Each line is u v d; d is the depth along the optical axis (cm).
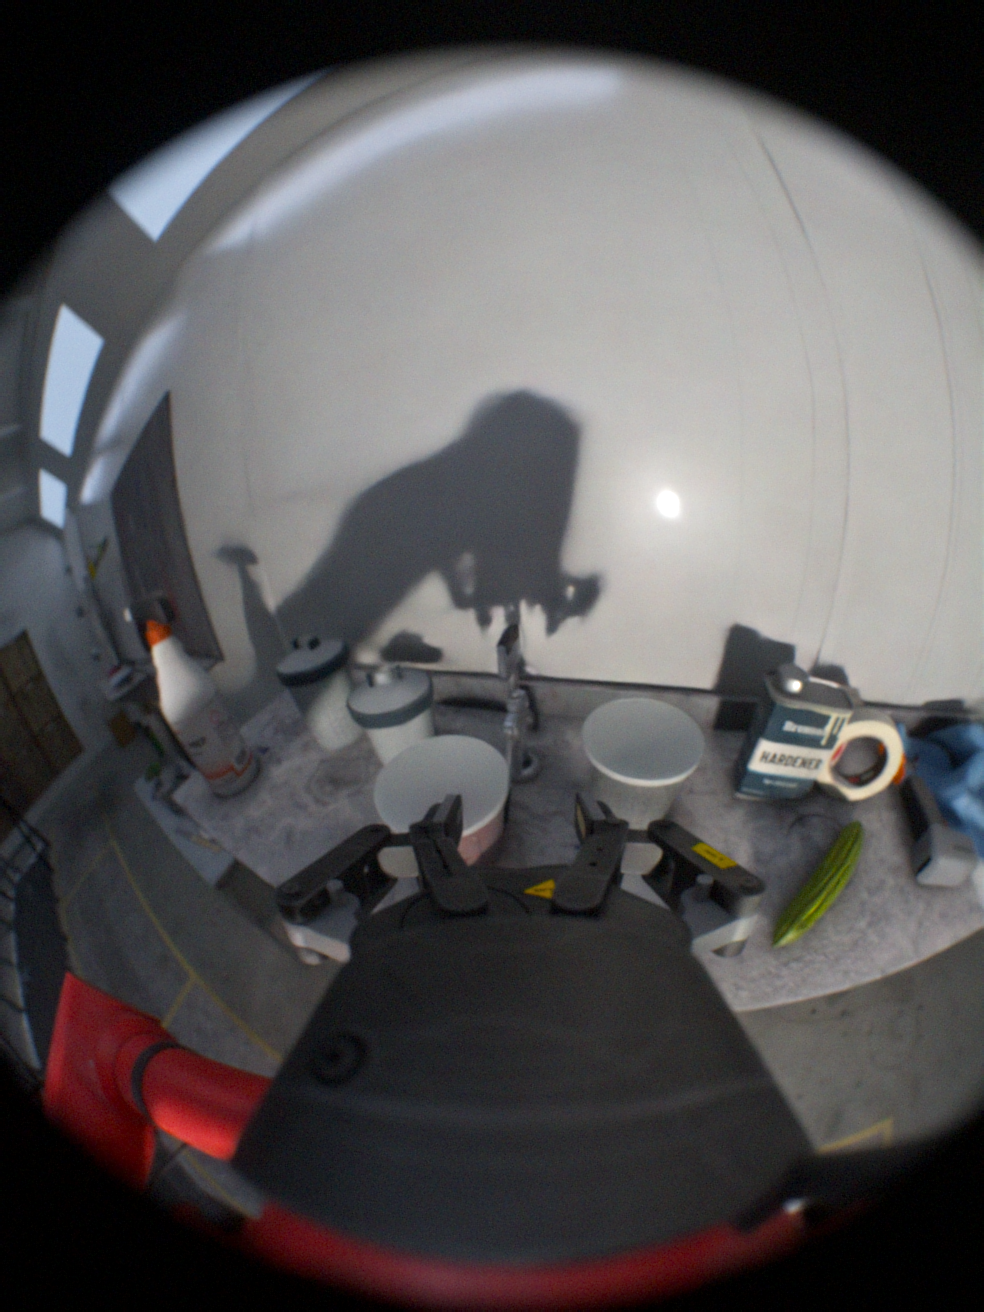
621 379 25.1
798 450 22.5
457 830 14.9
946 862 10.3
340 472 38.4
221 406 33.9
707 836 27.8
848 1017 31.2
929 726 27.0
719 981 15.7
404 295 22.1
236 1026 45.7
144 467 43.8
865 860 18.9
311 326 25.0
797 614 32.1
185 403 33.5
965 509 12.2
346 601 50.1
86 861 73.8
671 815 30.9
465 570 42.2
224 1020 45.6
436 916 7.0
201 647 72.6
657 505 31.8
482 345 25.8
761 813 28.4
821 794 27.9
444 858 9.0
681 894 8.8
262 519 45.8
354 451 36.3
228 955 70.5
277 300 21.1
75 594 135.0
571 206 10.6
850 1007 33.9
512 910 7.3
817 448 21.2
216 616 64.4
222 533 50.0
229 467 41.2
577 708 45.3
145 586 71.1
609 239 13.5
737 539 30.7
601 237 13.5
